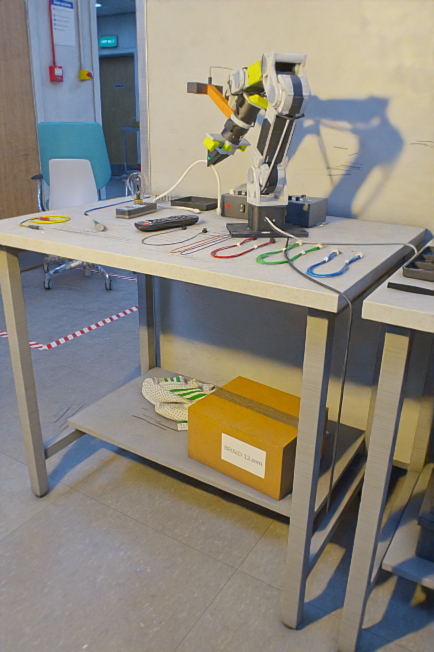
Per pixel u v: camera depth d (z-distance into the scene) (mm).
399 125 1347
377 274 1033
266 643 1198
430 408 1456
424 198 1372
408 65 1291
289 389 1785
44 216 1420
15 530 1512
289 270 977
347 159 1444
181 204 1571
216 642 1198
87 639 1197
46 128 3174
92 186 3353
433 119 1301
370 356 1593
